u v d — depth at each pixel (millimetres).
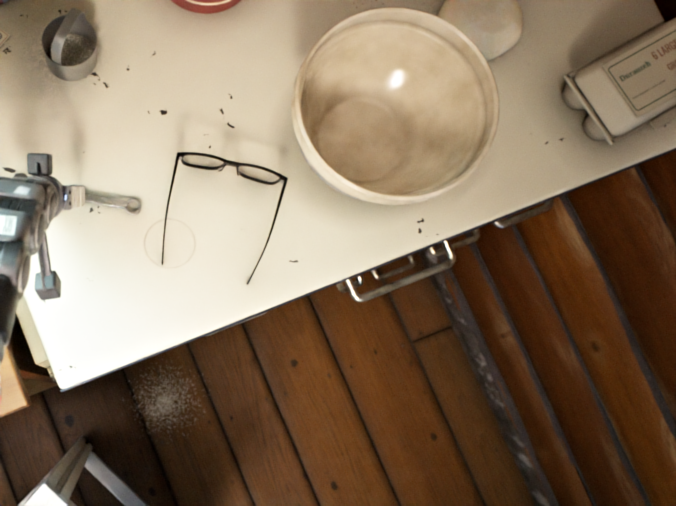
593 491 1329
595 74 715
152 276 750
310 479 1543
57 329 742
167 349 744
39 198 494
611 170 767
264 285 749
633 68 705
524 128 772
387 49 718
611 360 1142
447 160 703
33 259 751
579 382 1250
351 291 760
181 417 1559
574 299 1170
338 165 757
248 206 760
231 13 788
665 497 1140
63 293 747
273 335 1582
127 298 746
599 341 1151
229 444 1556
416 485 1542
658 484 1144
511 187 764
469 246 1419
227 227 757
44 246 608
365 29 690
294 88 668
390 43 710
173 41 783
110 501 1536
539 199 763
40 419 1557
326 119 763
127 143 768
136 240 755
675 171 894
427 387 1569
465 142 688
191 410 1561
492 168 766
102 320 743
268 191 762
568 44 785
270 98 775
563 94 769
